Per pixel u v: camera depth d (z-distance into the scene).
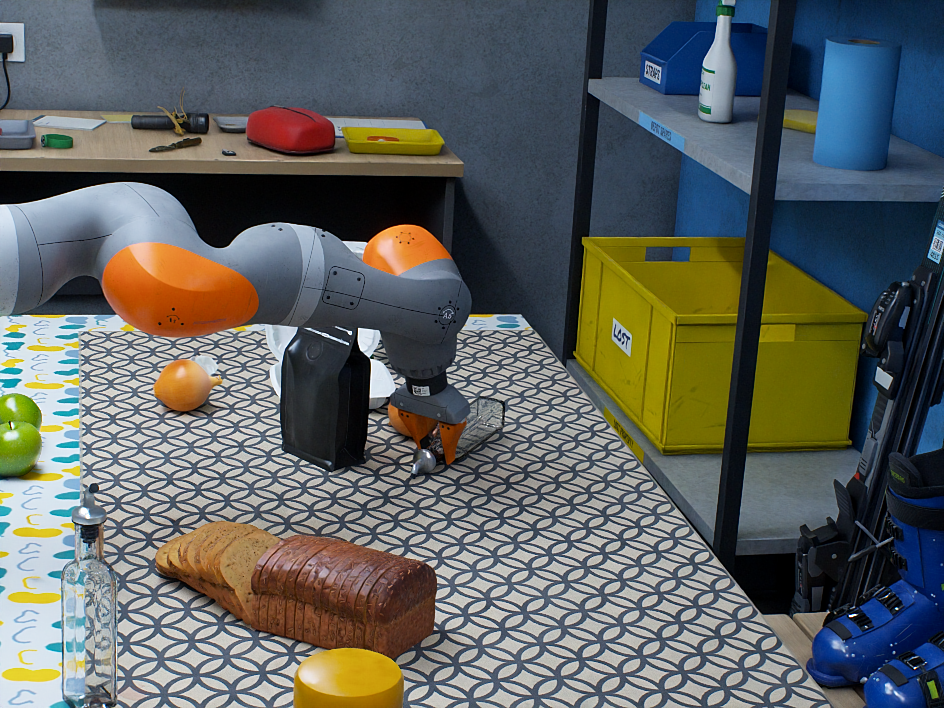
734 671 2.116
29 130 3.798
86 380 2.959
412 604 2.106
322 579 2.088
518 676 2.072
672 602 2.285
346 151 3.891
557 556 2.400
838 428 3.461
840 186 2.875
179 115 4.169
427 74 4.300
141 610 2.175
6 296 2.198
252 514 2.473
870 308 3.466
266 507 2.499
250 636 2.127
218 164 3.736
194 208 4.231
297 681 1.311
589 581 2.330
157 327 2.271
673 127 3.261
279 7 4.180
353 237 4.334
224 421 2.814
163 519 2.438
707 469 3.336
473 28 4.291
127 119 4.066
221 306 2.294
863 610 2.709
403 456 2.716
